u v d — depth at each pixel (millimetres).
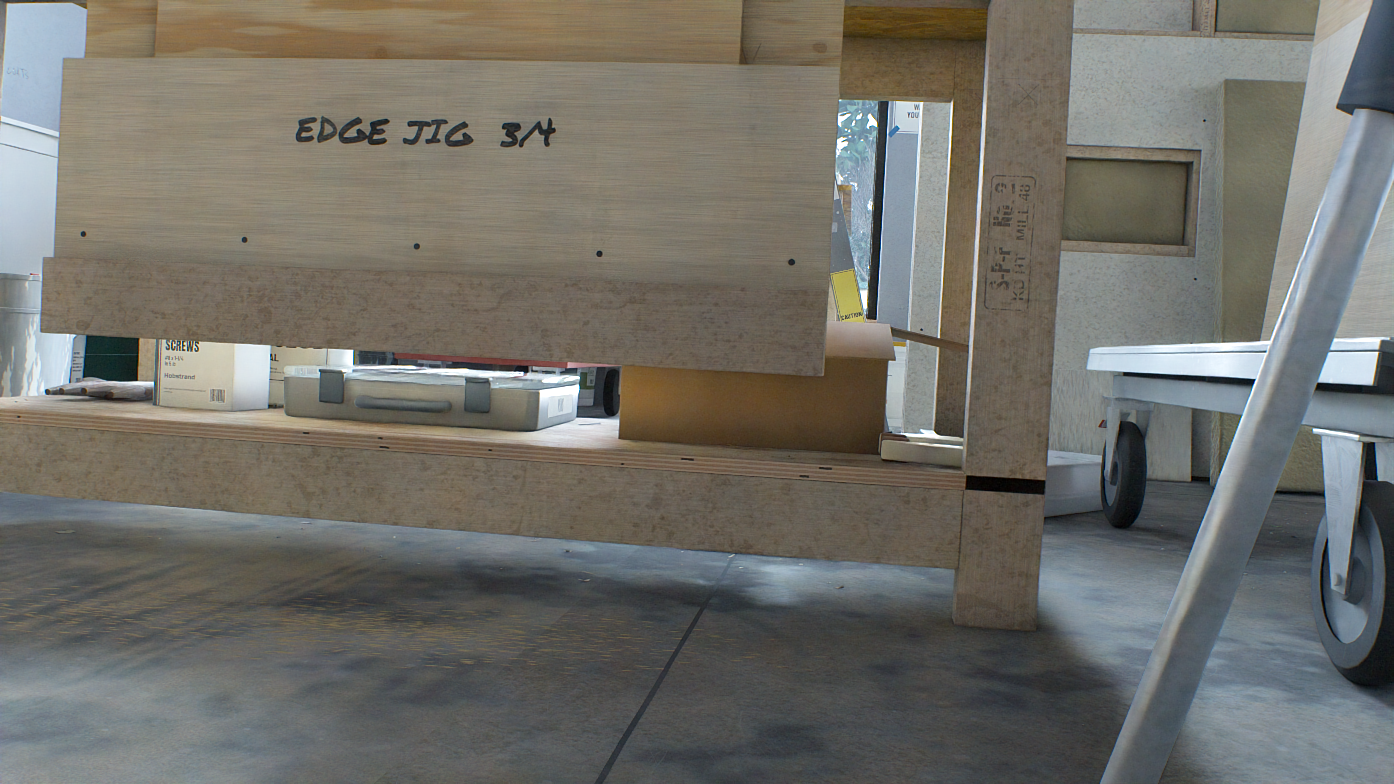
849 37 1749
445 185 1274
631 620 1216
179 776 723
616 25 1263
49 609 1112
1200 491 2871
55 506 1713
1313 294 425
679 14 1253
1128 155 3168
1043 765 833
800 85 1218
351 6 1304
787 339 1208
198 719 830
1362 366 1011
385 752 790
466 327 1256
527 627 1161
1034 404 1251
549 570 1457
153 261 1306
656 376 1471
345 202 1291
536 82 1257
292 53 1316
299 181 1298
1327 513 1143
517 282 1246
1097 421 3145
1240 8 3120
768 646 1138
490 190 1268
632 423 1476
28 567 1290
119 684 897
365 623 1137
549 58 1274
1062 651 1175
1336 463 1129
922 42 1734
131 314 1311
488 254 1270
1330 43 1964
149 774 722
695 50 1252
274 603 1197
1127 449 2057
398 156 1281
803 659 1096
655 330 1227
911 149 5291
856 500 1281
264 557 1432
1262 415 436
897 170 5302
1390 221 1618
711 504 1303
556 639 1119
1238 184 2994
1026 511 1255
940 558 1270
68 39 4289
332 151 1292
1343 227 419
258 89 1302
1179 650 454
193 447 1389
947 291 1739
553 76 1254
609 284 1232
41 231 4208
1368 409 1083
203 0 1329
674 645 1123
